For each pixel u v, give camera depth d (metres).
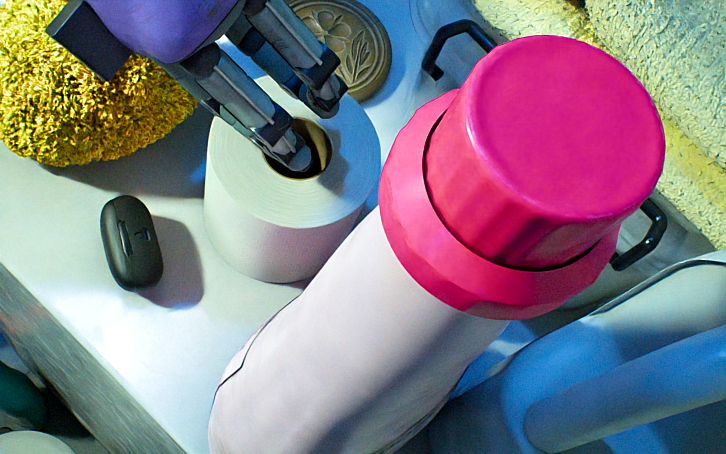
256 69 0.613
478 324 0.251
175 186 0.563
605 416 0.328
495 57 0.193
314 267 0.538
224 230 0.507
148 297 0.529
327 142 0.490
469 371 0.554
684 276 0.344
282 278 0.541
